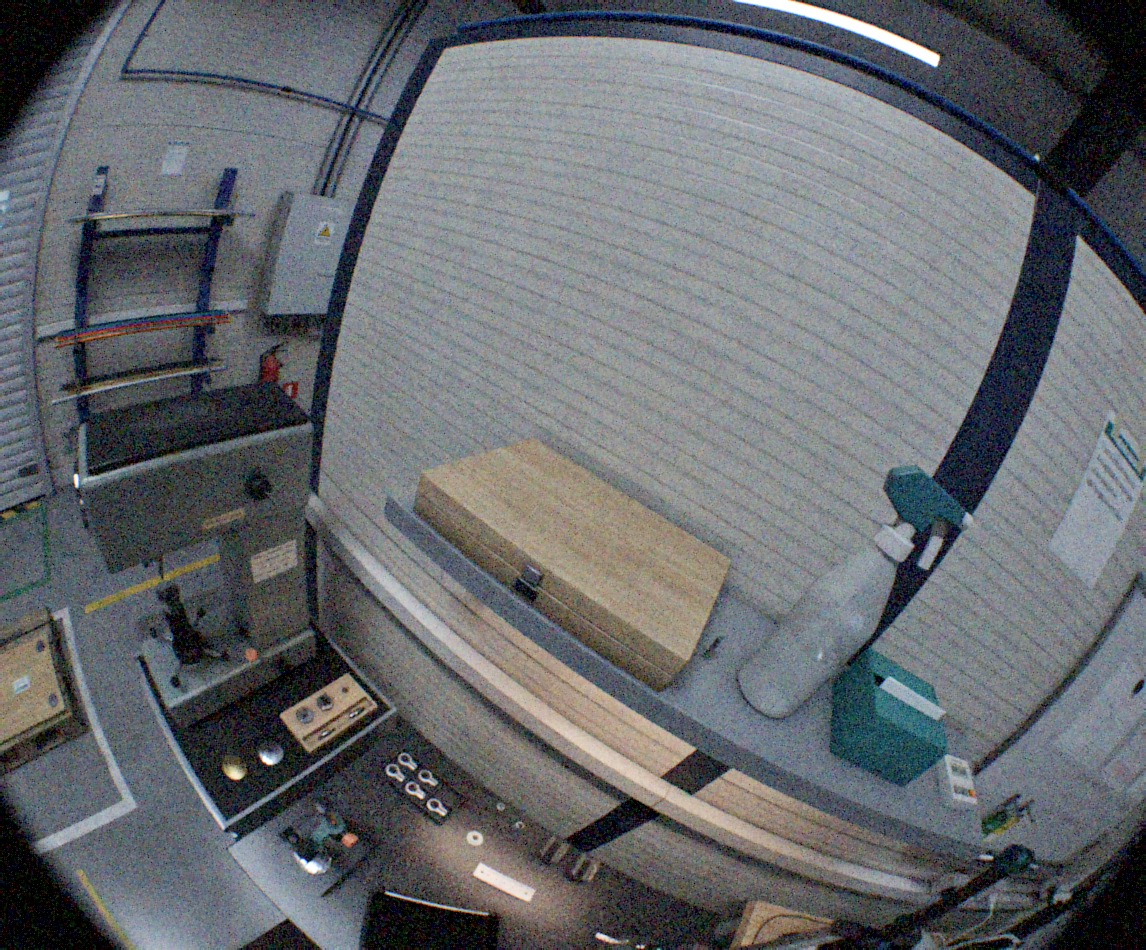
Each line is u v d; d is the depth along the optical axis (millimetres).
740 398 476
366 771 590
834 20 923
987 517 352
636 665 348
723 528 520
